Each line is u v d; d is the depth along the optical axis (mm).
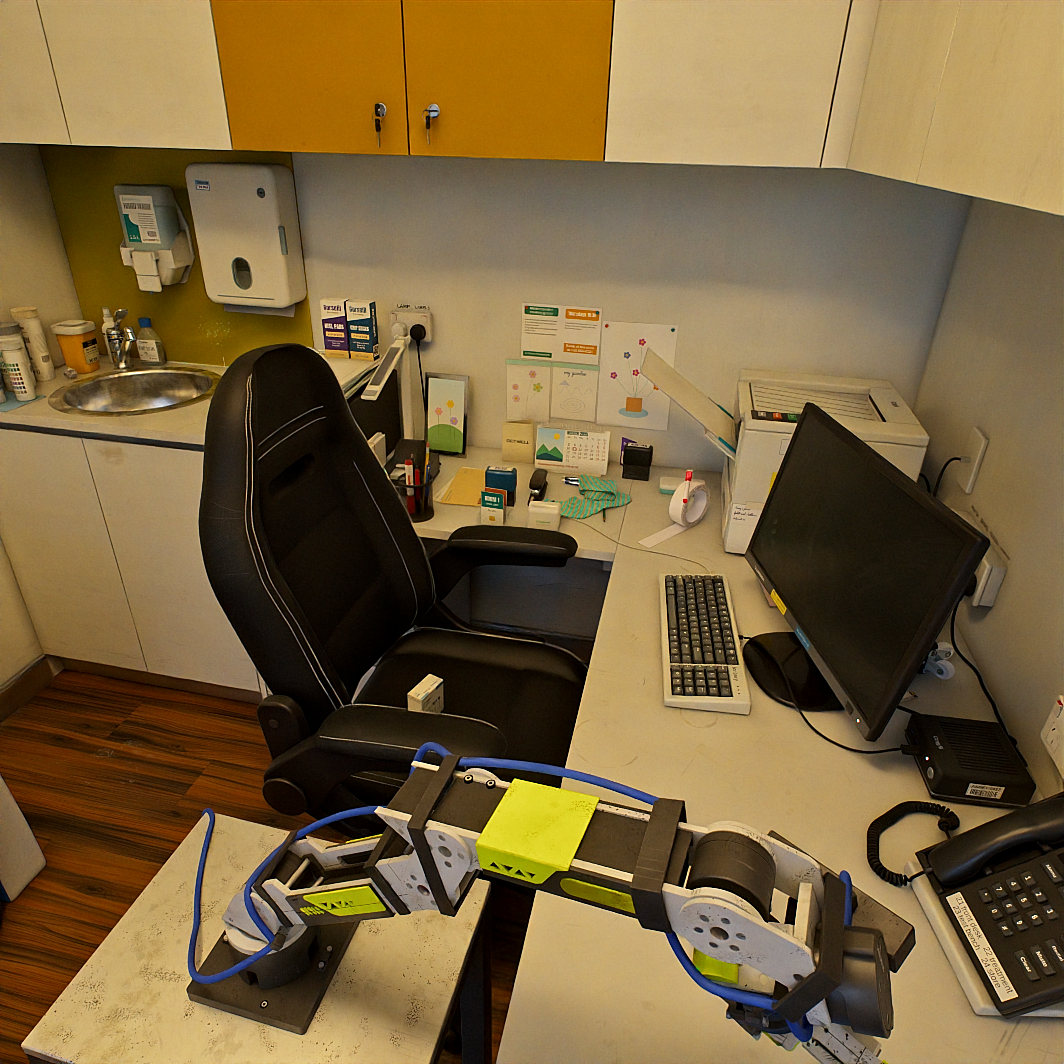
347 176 1887
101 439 1827
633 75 1347
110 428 1774
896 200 1649
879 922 545
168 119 1568
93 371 2150
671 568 1572
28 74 1590
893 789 1047
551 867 517
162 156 1963
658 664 1284
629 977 805
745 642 1346
